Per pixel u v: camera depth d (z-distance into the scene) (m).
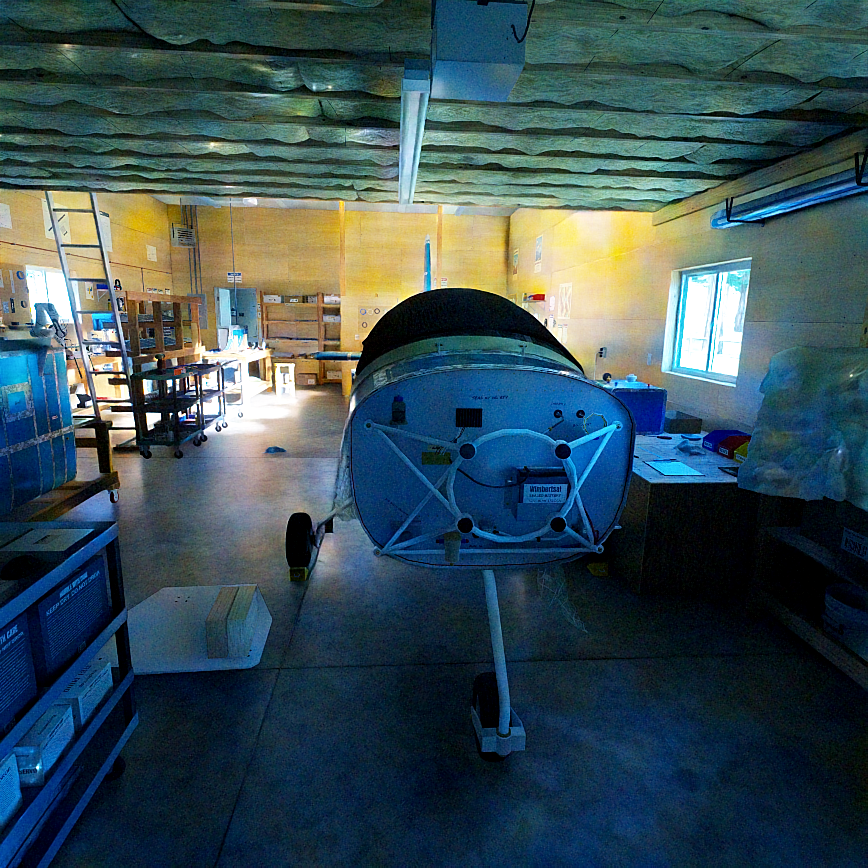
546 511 1.906
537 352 2.325
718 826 1.714
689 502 2.981
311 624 2.785
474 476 1.952
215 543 3.736
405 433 1.746
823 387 2.251
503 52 1.671
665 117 2.860
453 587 3.195
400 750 1.989
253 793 1.799
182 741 2.010
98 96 2.716
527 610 2.960
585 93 2.575
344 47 2.166
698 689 2.351
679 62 2.320
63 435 3.876
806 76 2.326
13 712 1.301
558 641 2.681
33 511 4.258
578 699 2.275
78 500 3.907
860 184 2.689
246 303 15.104
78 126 3.173
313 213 11.846
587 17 1.924
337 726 2.099
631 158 3.577
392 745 2.011
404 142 3.016
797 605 3.069
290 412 8.743
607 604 3.039
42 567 1.495
